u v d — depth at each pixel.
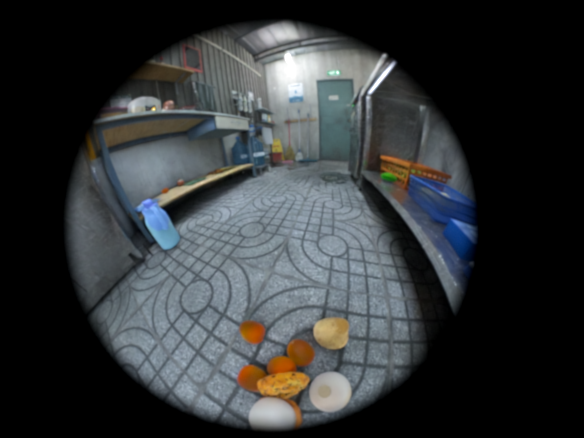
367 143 0.701
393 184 0.526
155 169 0.866
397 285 0.272
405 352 0.120
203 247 0.555
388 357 0.131
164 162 0.930
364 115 0.649
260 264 0.446
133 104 0.335
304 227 0.601
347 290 0.313
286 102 2.235
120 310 0.248
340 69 1.301
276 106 2.375
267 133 1.786
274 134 2.860
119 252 0.353
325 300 0.303
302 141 2.710
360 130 0.738
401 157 0.678
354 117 0.806
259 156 1.590
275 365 0.155
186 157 1.140
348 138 2.235
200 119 0.806
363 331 0.206
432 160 0.454
